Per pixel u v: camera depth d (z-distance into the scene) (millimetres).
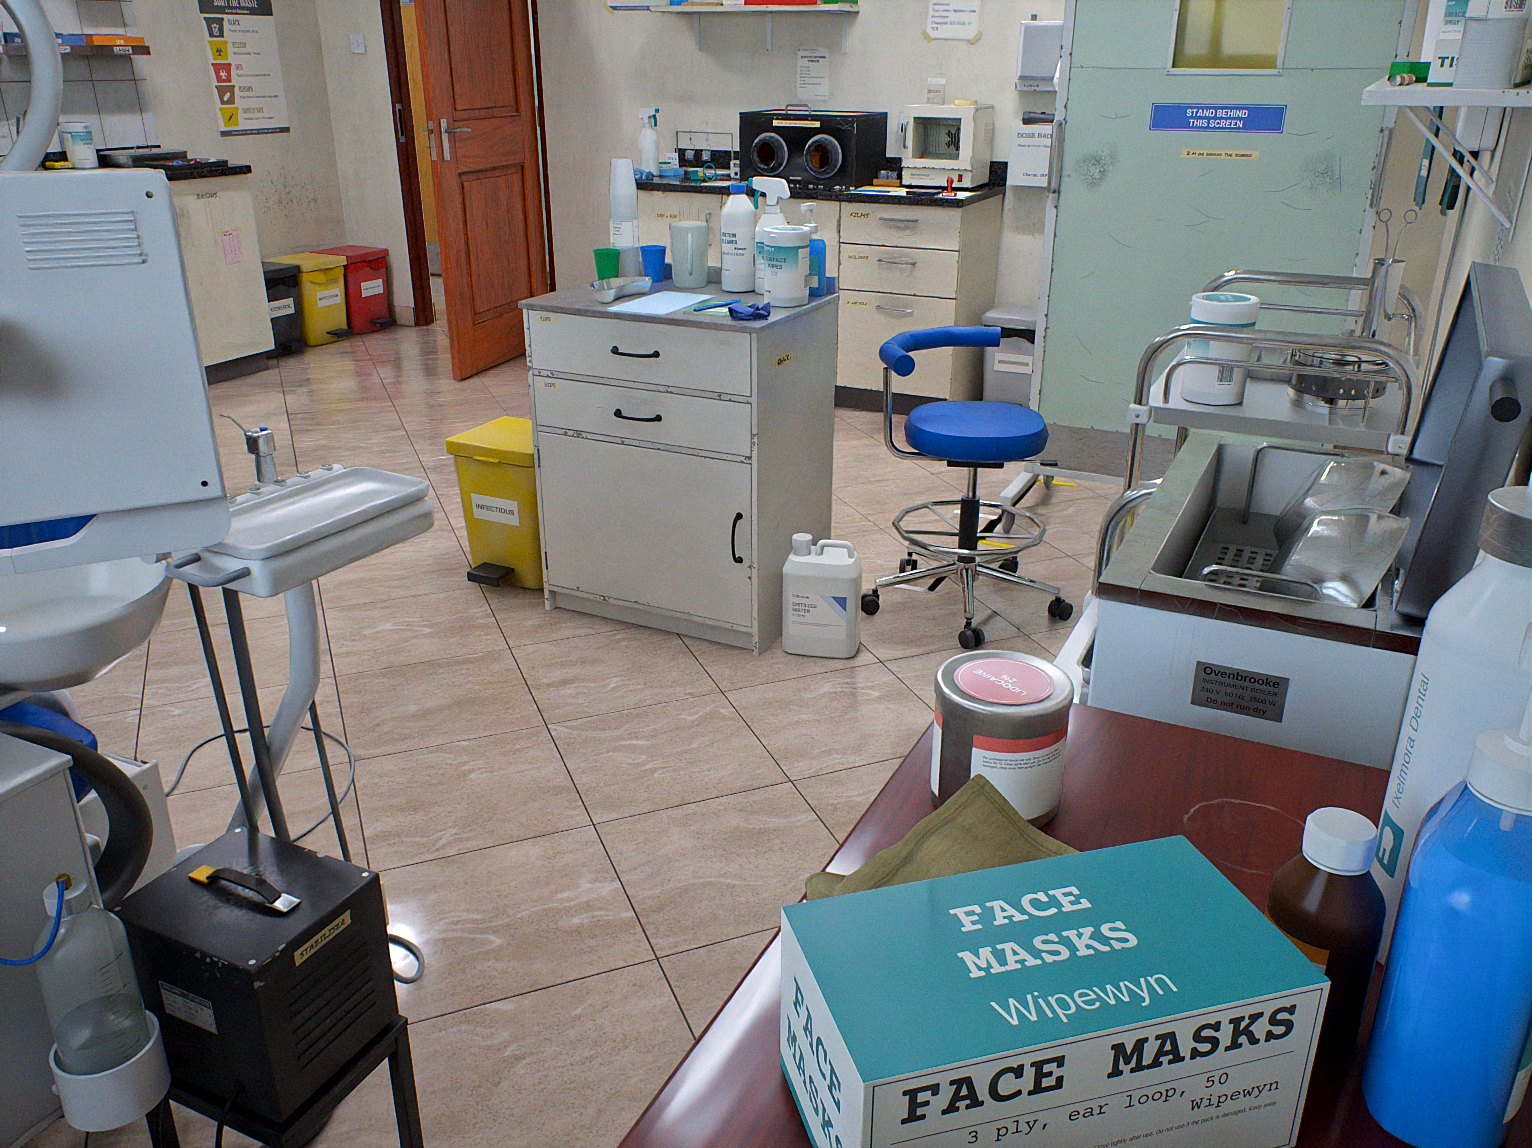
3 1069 1266
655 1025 1877
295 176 6171
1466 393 1258
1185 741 809
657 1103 531
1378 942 535
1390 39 3096
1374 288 2330
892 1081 434
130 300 1096
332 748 2612
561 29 5578
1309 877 534
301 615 1466
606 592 3146
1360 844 520
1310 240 3327
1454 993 479
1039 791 705
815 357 3009
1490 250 2122
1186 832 716
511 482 3256
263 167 5992
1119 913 513
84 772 1637
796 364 2917
